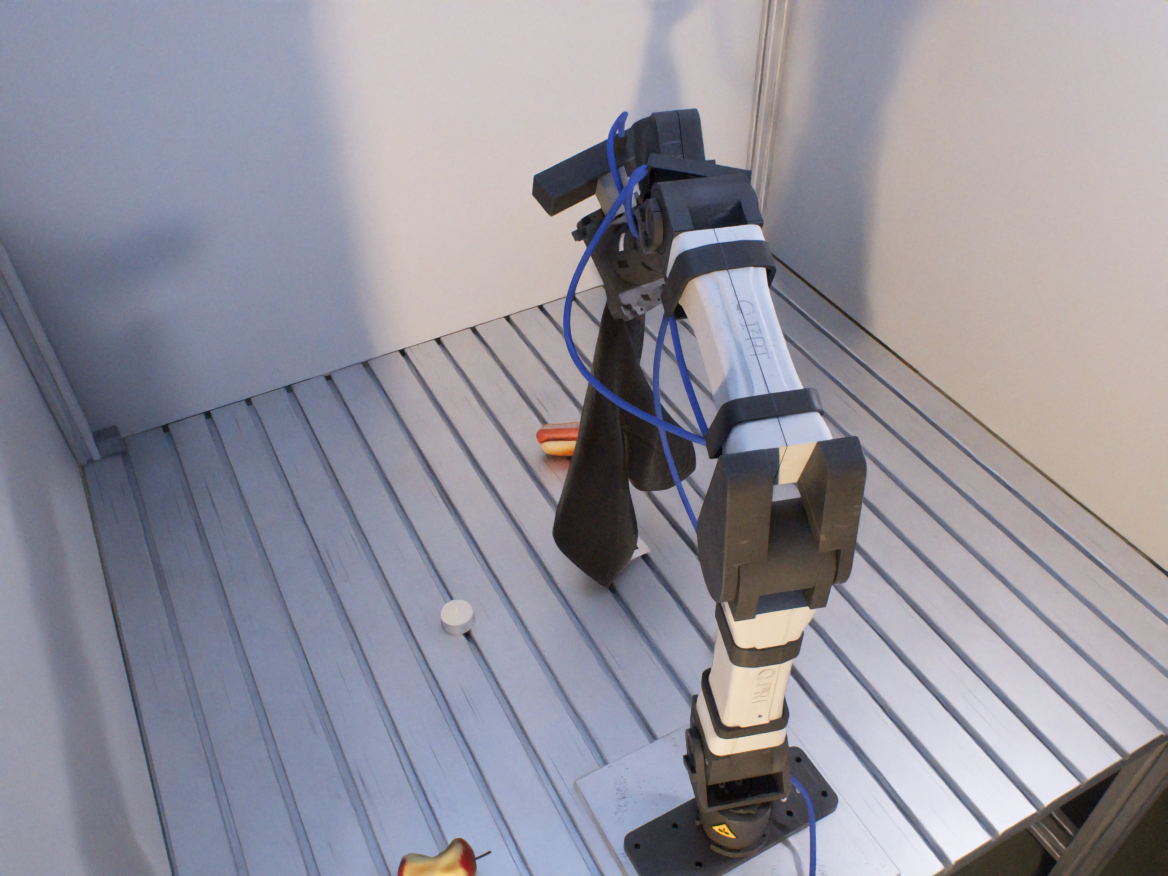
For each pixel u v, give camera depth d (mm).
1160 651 1085
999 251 1227
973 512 1237
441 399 1409
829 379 1427
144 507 1266
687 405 1391
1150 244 1043
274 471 1309
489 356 1478
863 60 1327
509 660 1090
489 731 1027
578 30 1315
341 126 1241
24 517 863
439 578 1189
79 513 1178
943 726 1023
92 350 1264
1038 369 1235
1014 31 1104
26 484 926
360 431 1370
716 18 1405
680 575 1172
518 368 1456
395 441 1347
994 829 946
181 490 1287
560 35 1307
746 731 799
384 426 1369
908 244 1367
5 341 1111
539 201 867
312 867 940
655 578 1169
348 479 1296
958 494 1259
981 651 1089
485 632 1117
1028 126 1129
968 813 956
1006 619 1119
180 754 1014
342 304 1397
